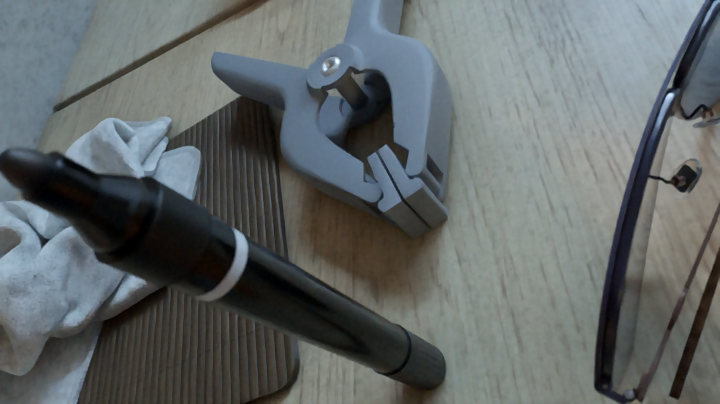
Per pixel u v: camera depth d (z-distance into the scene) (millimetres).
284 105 255
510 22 229
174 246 79
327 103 255
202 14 405
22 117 457
